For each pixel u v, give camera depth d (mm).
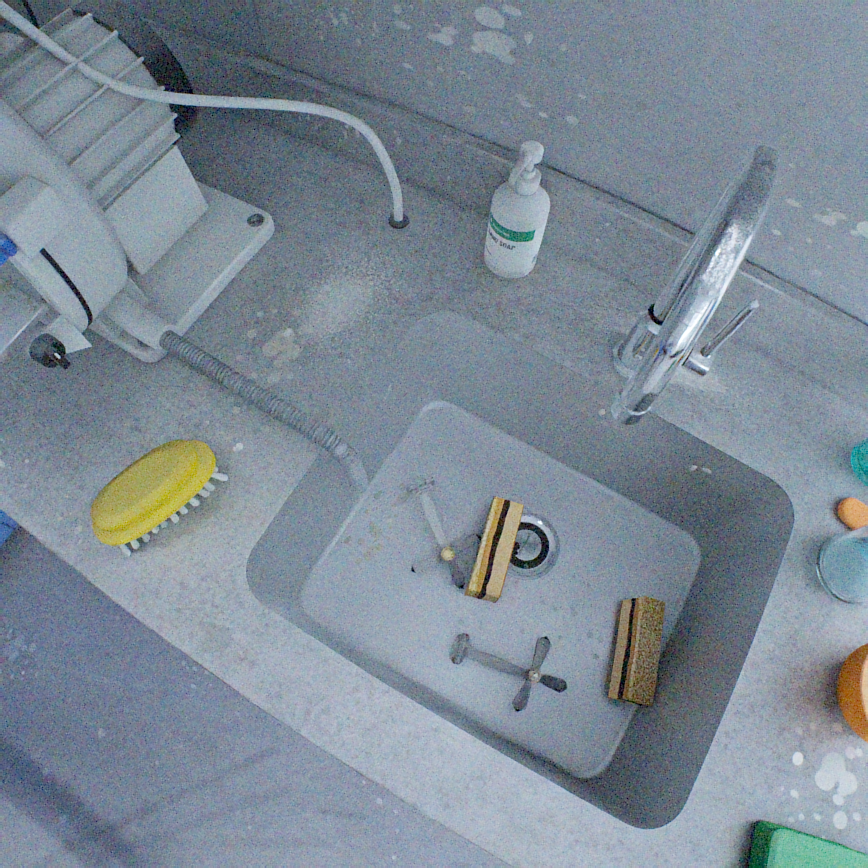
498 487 827
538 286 701
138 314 605
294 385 646
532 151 550
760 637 550
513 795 497
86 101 497
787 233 547
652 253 644
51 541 575
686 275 506
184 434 623
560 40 509
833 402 651
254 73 724
